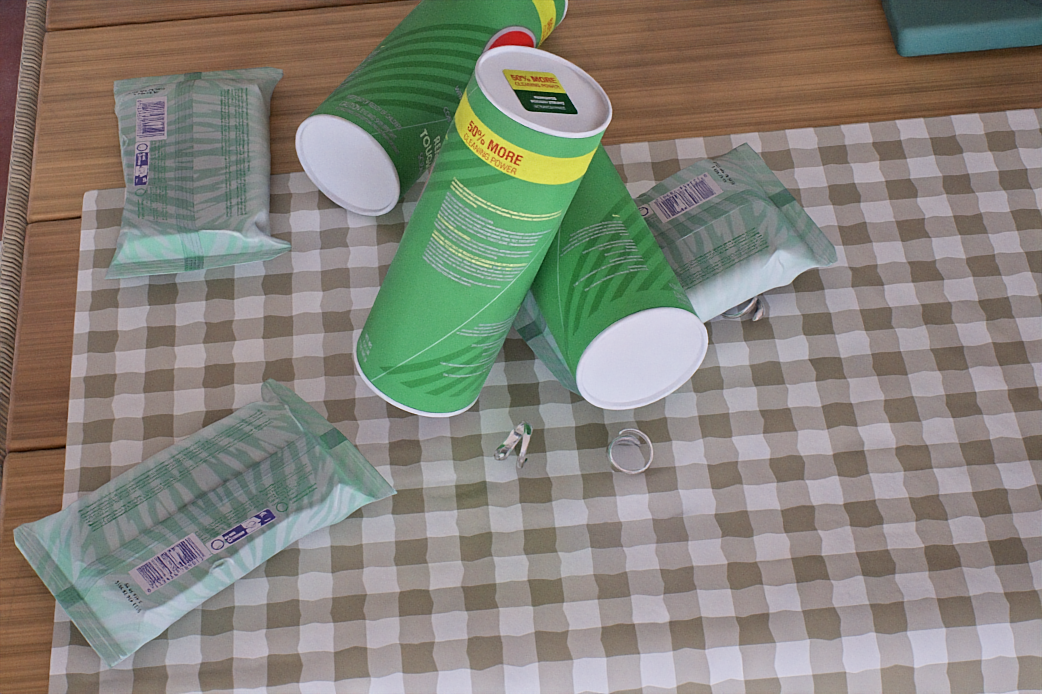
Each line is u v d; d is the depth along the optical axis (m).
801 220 1.191
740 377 1.161
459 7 1.280
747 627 1.050
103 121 1.331
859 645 1.043
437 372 1.117
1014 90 1.301
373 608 1.072
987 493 1.099
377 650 1.054
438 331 1.103
